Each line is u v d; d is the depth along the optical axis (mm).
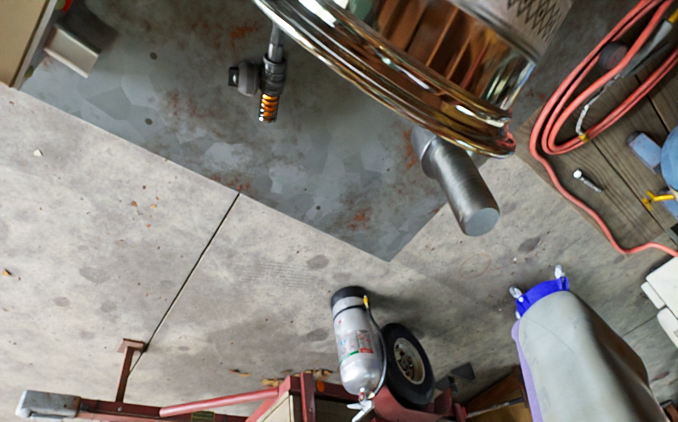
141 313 1657
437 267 1881
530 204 1722
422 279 1919
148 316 1679
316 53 80
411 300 2020
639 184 1088
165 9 154
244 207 1406
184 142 192
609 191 1081
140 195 1285
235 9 160
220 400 1624
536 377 54
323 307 1900
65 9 133
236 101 184
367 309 1742
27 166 1144
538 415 51
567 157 961
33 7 121
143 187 1268
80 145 1136
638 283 2420
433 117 84
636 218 1192
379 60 83
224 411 2385
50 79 162
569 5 96
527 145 909
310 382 1626
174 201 1328
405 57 83
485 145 94
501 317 2339
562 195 1051
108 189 1247
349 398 1752
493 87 93
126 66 165
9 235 1281
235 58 172
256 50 172
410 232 270
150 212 1336
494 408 2715
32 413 1376
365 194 239
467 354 2571
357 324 1692
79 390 1928
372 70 82
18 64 130
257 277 1662
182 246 1464
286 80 183
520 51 91
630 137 953
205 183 1307
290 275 1697
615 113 885
